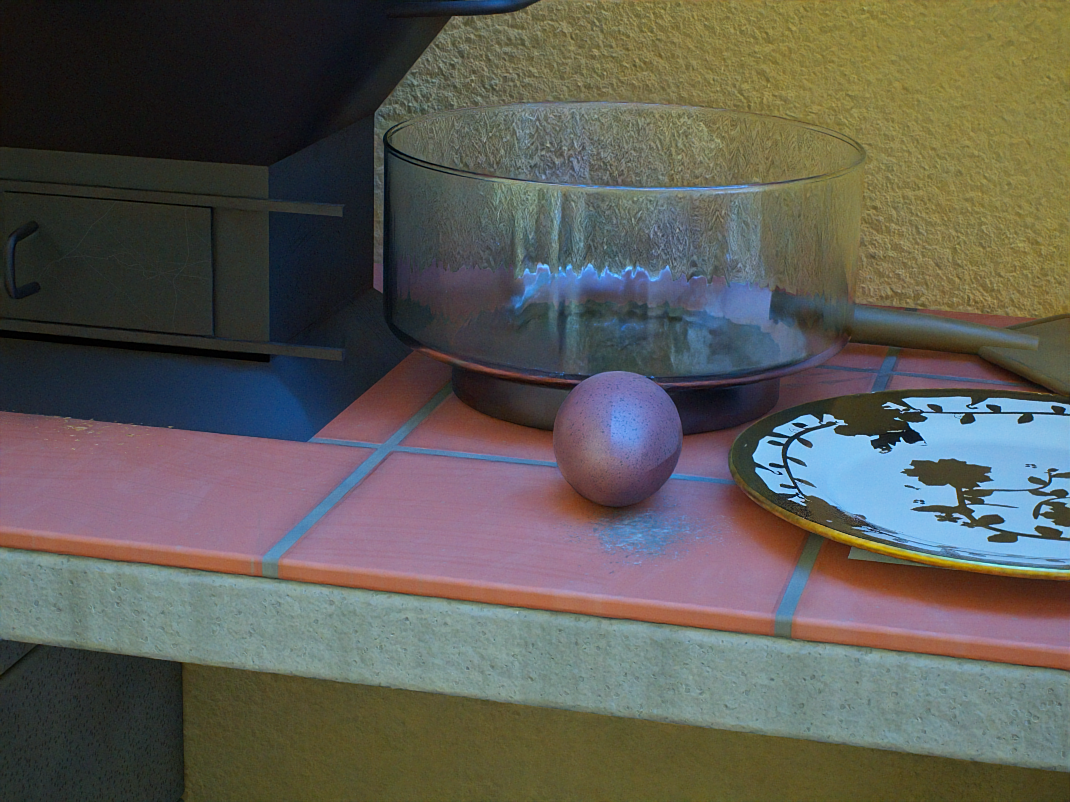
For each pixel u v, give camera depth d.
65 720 1.470
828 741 0.972
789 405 1.252
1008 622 0.961
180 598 1.026
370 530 1.047
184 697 1.671
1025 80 1.415
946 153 1.438
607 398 1.061
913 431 1.168
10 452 1.141
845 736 0.968
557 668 0.991
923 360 1.346
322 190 1.250
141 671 1.584
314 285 1.252
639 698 0.986
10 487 1.091
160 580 1.026
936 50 1.423
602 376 1.078
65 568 1.036
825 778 1.568
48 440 1.161
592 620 0.983
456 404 1.238
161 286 1.194
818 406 1.176
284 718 1.655
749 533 1.056
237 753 1.672
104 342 1.214
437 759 1.635
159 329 1.201
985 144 1.431
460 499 1.091
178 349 1.205
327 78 1.148
